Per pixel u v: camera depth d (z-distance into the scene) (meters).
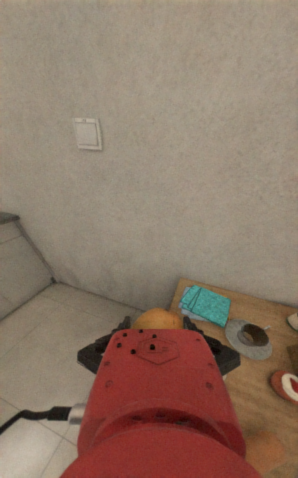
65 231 0.843
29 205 0.787
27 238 1.009
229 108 0.321
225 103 0.318
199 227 0.545
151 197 0.525
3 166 0.655
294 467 0.309
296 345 0.476
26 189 0.709
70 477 0.055
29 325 1.096
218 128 0.348
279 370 0.450
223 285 0.719
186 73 0.307
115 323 1.153
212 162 0.397
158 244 0.673
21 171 0.641
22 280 1.091
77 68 0.357
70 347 0.995
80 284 1.340
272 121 0.314
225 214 0.481
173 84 0.324
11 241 0.926
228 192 0.434
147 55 0.308
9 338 1.015
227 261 0.610
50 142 0.507
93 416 0.083
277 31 0.246
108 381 0.105
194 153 0.396
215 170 0.407
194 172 0.427
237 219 0.479
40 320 1.132
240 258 0.579
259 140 0.340
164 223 0.583
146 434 0.060
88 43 0.323
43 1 0.304
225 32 0.261
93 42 0.320
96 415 0.084
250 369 0.447
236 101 0.311
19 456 0.638
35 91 0.418
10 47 0.371
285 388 0.378
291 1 0.226
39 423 0.717
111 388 0.099
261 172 0.378
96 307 1.256
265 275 0.596
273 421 0.361
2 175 0.697
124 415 0.077
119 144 0.441
